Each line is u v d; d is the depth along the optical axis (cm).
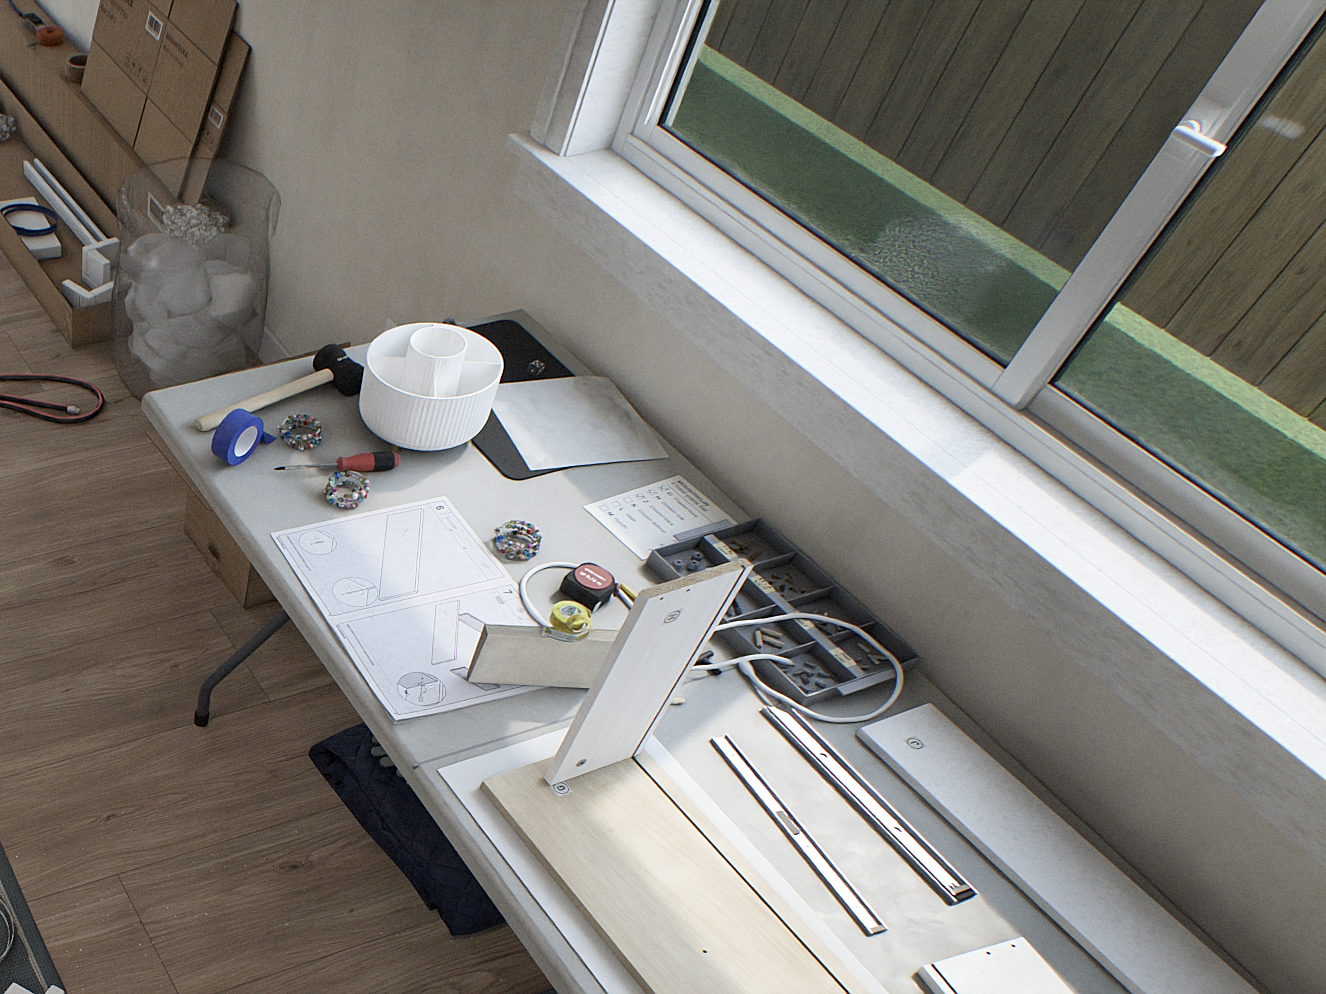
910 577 186.6
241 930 242.5
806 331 192.9
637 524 204.2
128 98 361.2
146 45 348.8
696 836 165.0
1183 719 155.6
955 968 153.6
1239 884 157.0
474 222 253.6
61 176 406.4
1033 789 172.0
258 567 201.4
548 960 156.9
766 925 156.8
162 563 304.3
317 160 299.5
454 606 192.2
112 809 259.9
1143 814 165.4
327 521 204.4
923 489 178.6
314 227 309.7
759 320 194.6
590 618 173.7
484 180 247.0
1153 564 161.8
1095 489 167.4
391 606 192.6
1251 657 152.0
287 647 287.6
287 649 287.2
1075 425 170.7
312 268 316.3
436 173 260.0
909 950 156.8
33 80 411.8
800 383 192.1
